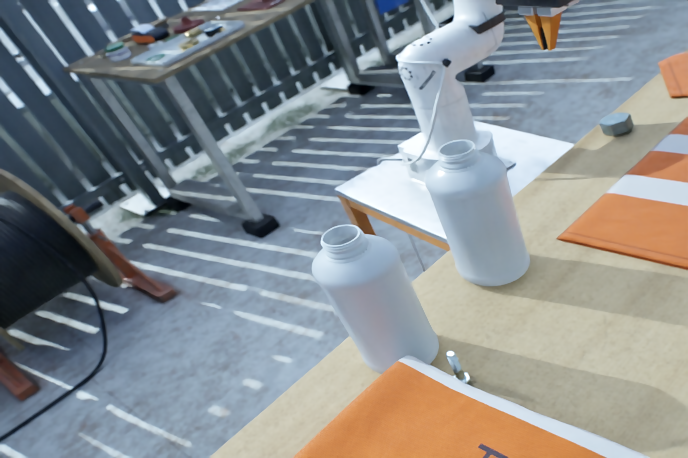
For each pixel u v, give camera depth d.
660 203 0.843
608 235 0.819
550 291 0.772
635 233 0.809
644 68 2.736
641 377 0.642
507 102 2.831
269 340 1.969
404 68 0.960
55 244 2.015
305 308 2.047
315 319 1.989
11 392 2.113
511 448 0.555
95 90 2.487
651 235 0.798
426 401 0.620
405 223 1.057
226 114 3.083
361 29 3.512
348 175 2.690
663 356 0.655
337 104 3.348
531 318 0.745
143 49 2.327
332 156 2.875
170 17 2.793
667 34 2.937
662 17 3.099
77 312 2.397
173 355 2.038
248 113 3.201
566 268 0.797
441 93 0.961
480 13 0.960
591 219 0.854
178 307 2.245
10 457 1.868
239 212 2.491
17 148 3.326
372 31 3.323
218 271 2.362
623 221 0.834
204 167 3.158
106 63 2.306
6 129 2.503
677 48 2.799
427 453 0.574
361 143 2.901
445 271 0.855
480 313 0.774
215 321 2.121
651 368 0.647
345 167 2.756
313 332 1.943
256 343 1.974
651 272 0.753
